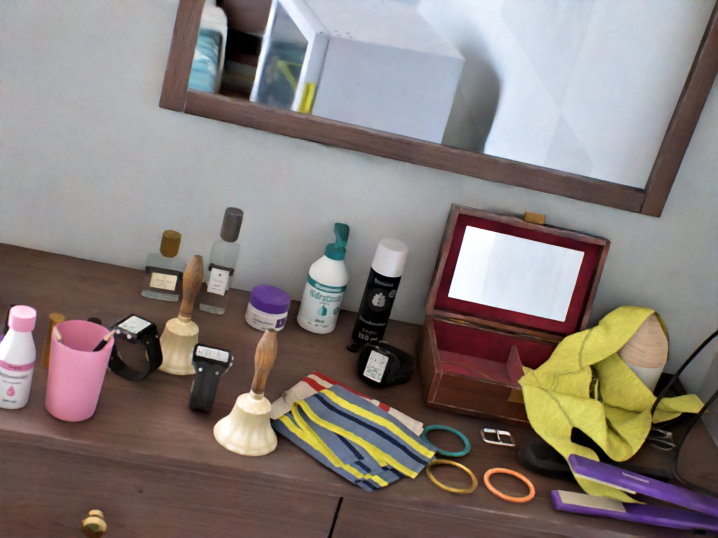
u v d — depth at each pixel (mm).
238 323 1869
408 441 1673
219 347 1792
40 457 1529
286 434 1629
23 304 1758
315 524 1606
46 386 1595
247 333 1849
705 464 1856
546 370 1904
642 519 1664
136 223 1906
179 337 1694
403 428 1690
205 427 1605
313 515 1599
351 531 1615
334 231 1850
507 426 1805
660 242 1988
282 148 1870
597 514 1652
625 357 1927
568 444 1741
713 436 2040
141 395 1632
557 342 1946
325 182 1899
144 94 1817
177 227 1914
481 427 1783
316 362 1826
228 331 1840
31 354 1511
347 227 1856
